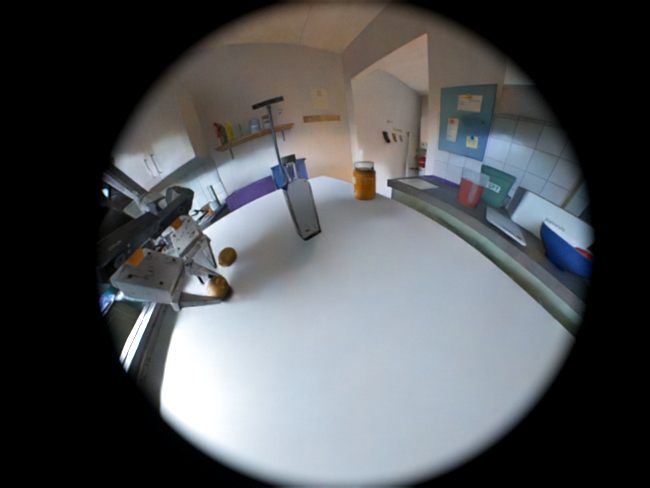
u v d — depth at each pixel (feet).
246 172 3.017
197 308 0.395
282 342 0.356
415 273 0.547
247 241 0.905
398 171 6.836
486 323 0.247
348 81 2.120
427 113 4.210
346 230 0.856
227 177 2.658
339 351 0.336
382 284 0.533
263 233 0.961
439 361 0.229
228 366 0.218
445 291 0.437
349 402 0.183
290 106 2.306
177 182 1.407
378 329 0.386
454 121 1.103
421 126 4.724
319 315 0.452
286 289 0.551
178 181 1.421
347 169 5.169
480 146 0.986
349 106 3.031
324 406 0.172
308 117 2.853
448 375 0.175
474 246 0.910
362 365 0.288
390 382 0.222
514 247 0.455
